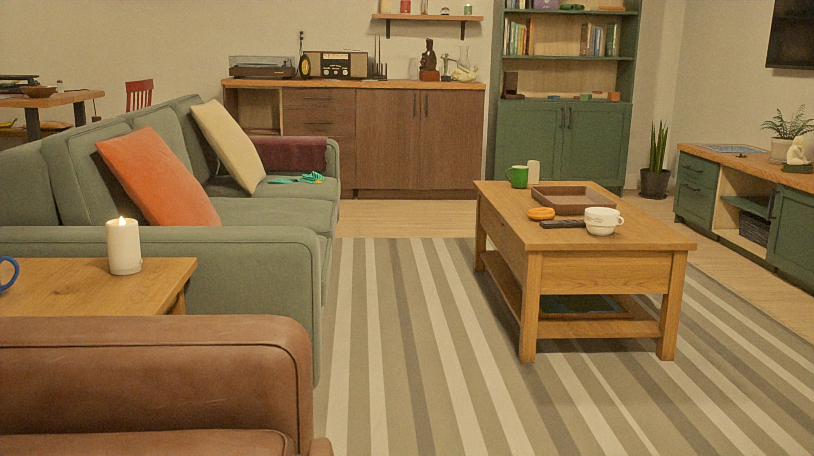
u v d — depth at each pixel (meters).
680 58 5.297
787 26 3.859
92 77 5.050
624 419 2.077
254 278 1.793
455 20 5.042
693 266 3.567
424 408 2.117
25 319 1.225
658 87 5.367
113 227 1.552
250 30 5.043
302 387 1.230
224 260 1.774
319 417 2.054
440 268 3.452
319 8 5.037
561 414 2.098
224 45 5.057
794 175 3.290
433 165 4.878
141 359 1.171
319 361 1.908
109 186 1.992
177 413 1.194
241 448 1.088
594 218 2.372
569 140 5.043
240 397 1.195
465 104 4.782
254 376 1.189
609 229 2.379
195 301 1.800
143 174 1.963
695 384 2.304
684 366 2.434
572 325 2.505
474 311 2.901
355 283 3.211
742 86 4.439
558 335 2.435
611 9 4.932
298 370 1.213
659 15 5.224
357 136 4.786
